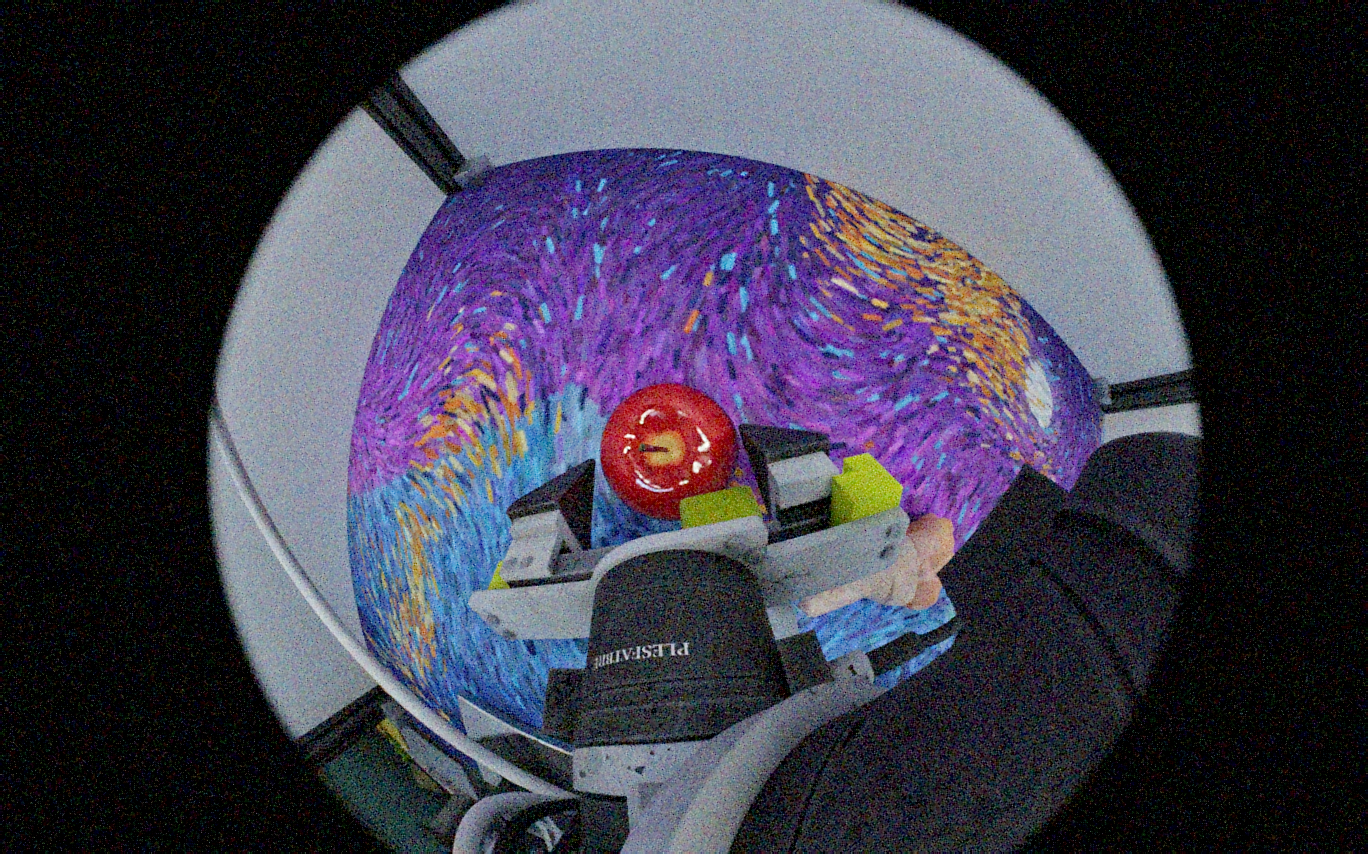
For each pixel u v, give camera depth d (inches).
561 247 8.49
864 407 8.47
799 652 2.48
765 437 5.19
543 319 8.49
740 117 6.33
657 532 8.47
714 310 8.48
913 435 8.47
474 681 8.47
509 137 6.61
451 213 8.51
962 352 8.47
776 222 8.49
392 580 8.48
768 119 6.17
